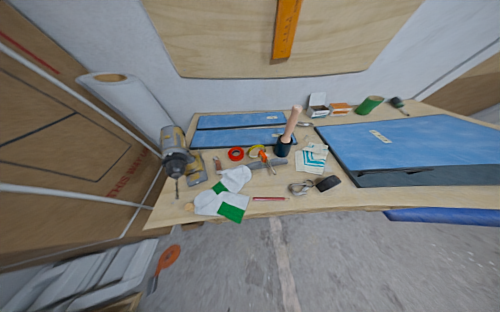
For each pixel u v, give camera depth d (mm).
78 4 477
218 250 920
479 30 668
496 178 494
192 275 849
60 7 485
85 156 513
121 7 472
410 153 558
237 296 797
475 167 520
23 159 419
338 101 830
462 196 467
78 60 580
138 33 511
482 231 1109
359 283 859
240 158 524
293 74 642
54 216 457
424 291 879
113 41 530
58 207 462
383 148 575
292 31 492
